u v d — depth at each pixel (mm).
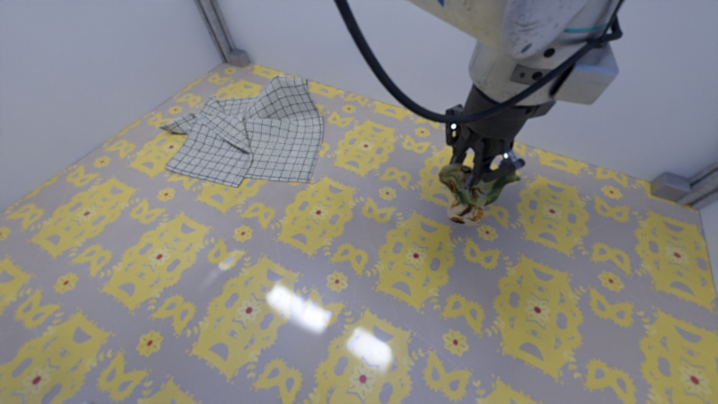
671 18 385
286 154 616
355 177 581
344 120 685
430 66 593
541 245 489
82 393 373
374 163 603
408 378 379
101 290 451
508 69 247
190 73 766
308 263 474
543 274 460
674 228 506
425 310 429
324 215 529
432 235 502
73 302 441
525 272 462
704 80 417
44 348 404
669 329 411
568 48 221
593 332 410
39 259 483
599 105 504
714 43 385
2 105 493
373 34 597
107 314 430
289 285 453
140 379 381
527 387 372
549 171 586
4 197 536
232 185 568
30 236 509
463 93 605
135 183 577
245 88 765
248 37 768
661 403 362
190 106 721
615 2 196
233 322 422
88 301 442
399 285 451
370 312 428
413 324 418
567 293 442
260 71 812
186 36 722
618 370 382
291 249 489
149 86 688
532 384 374
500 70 252
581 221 516
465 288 448
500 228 509
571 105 525
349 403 364
